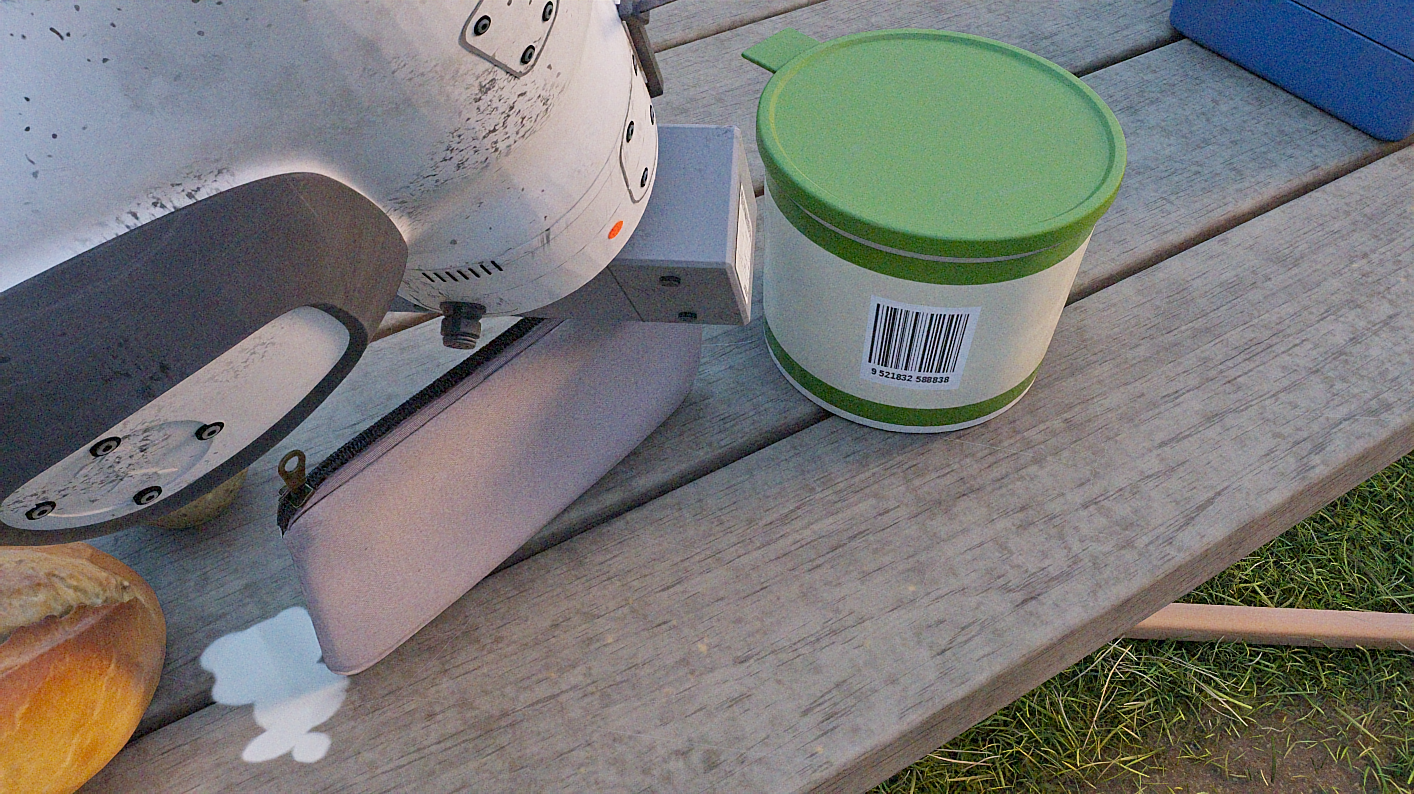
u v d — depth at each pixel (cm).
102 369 21.0
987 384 55.2
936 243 48.2
